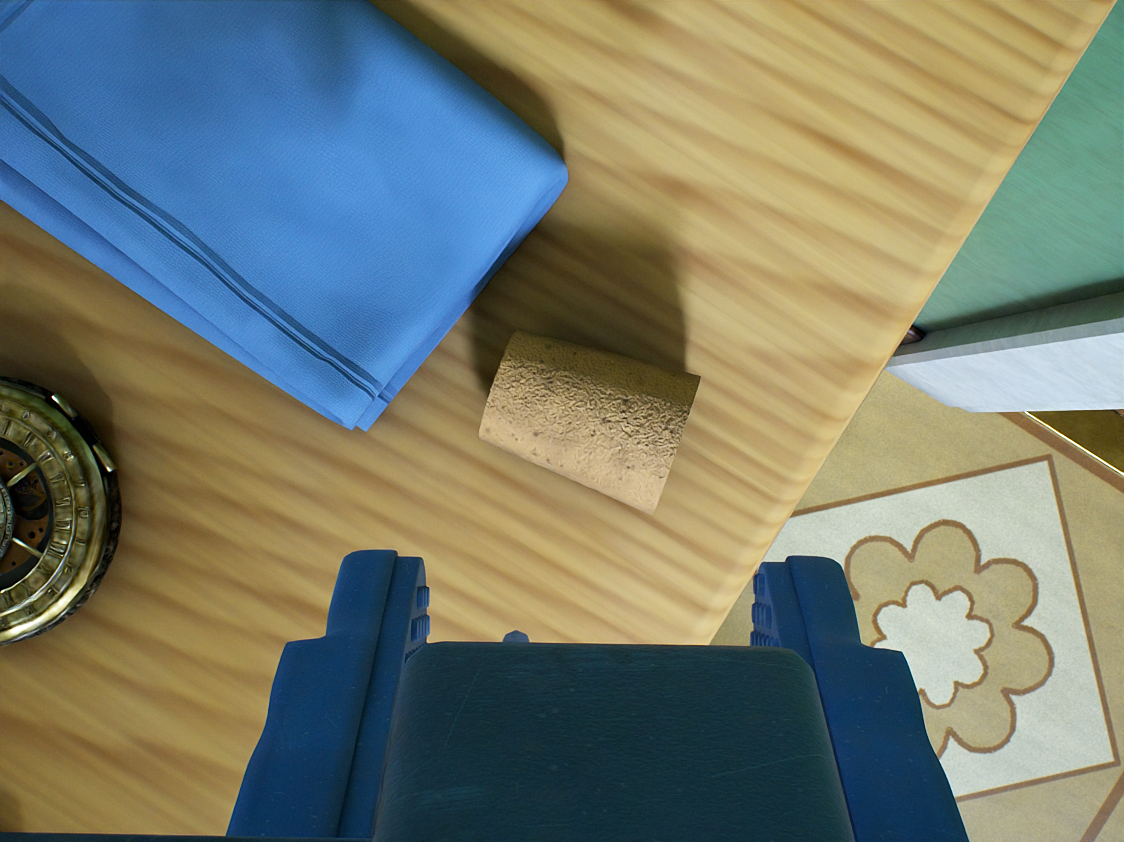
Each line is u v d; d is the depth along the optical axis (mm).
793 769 120
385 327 295
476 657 134
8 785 309
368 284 298
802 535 1113
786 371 311
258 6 300
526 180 300
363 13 303
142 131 301
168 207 300
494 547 310
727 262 311
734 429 311
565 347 295
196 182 300
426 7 311
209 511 310
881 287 312
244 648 310
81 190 299
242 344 299
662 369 296
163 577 309
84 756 309
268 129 301
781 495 311
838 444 1113
